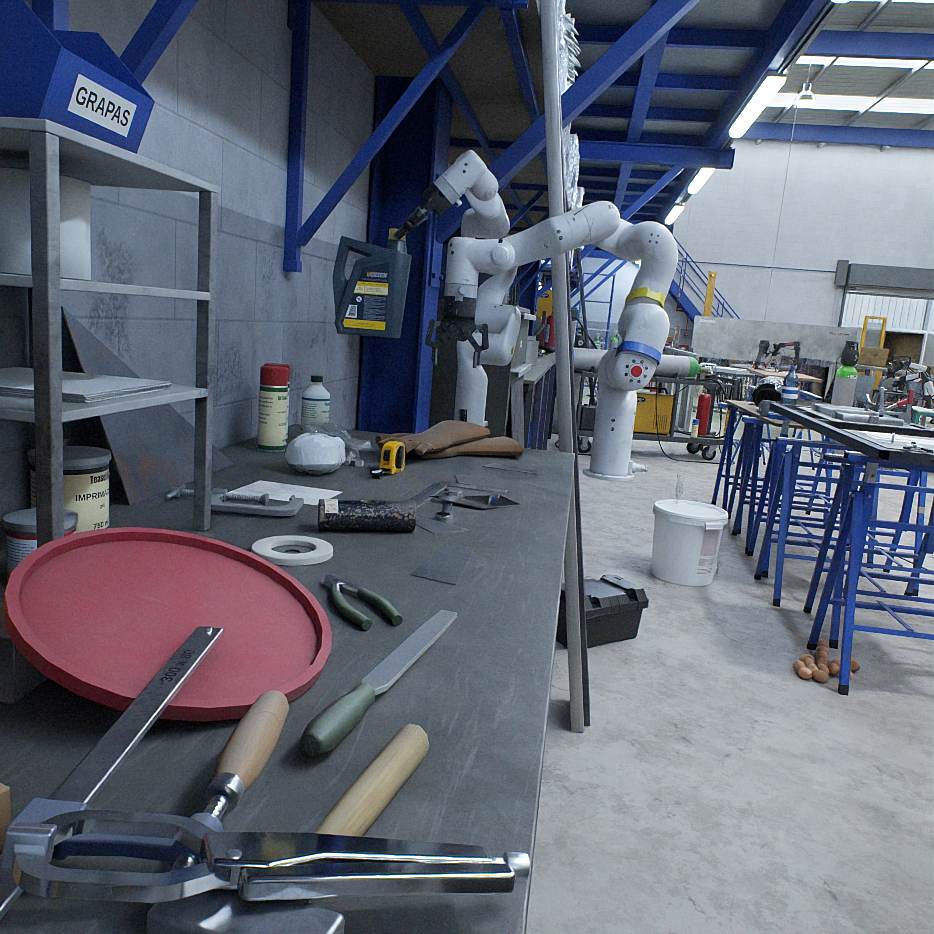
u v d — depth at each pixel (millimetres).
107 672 652
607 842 1968
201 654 681
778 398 5229
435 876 443
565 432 2323
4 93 801
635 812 2100
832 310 21698
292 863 431
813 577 3705
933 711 2847
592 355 8059
